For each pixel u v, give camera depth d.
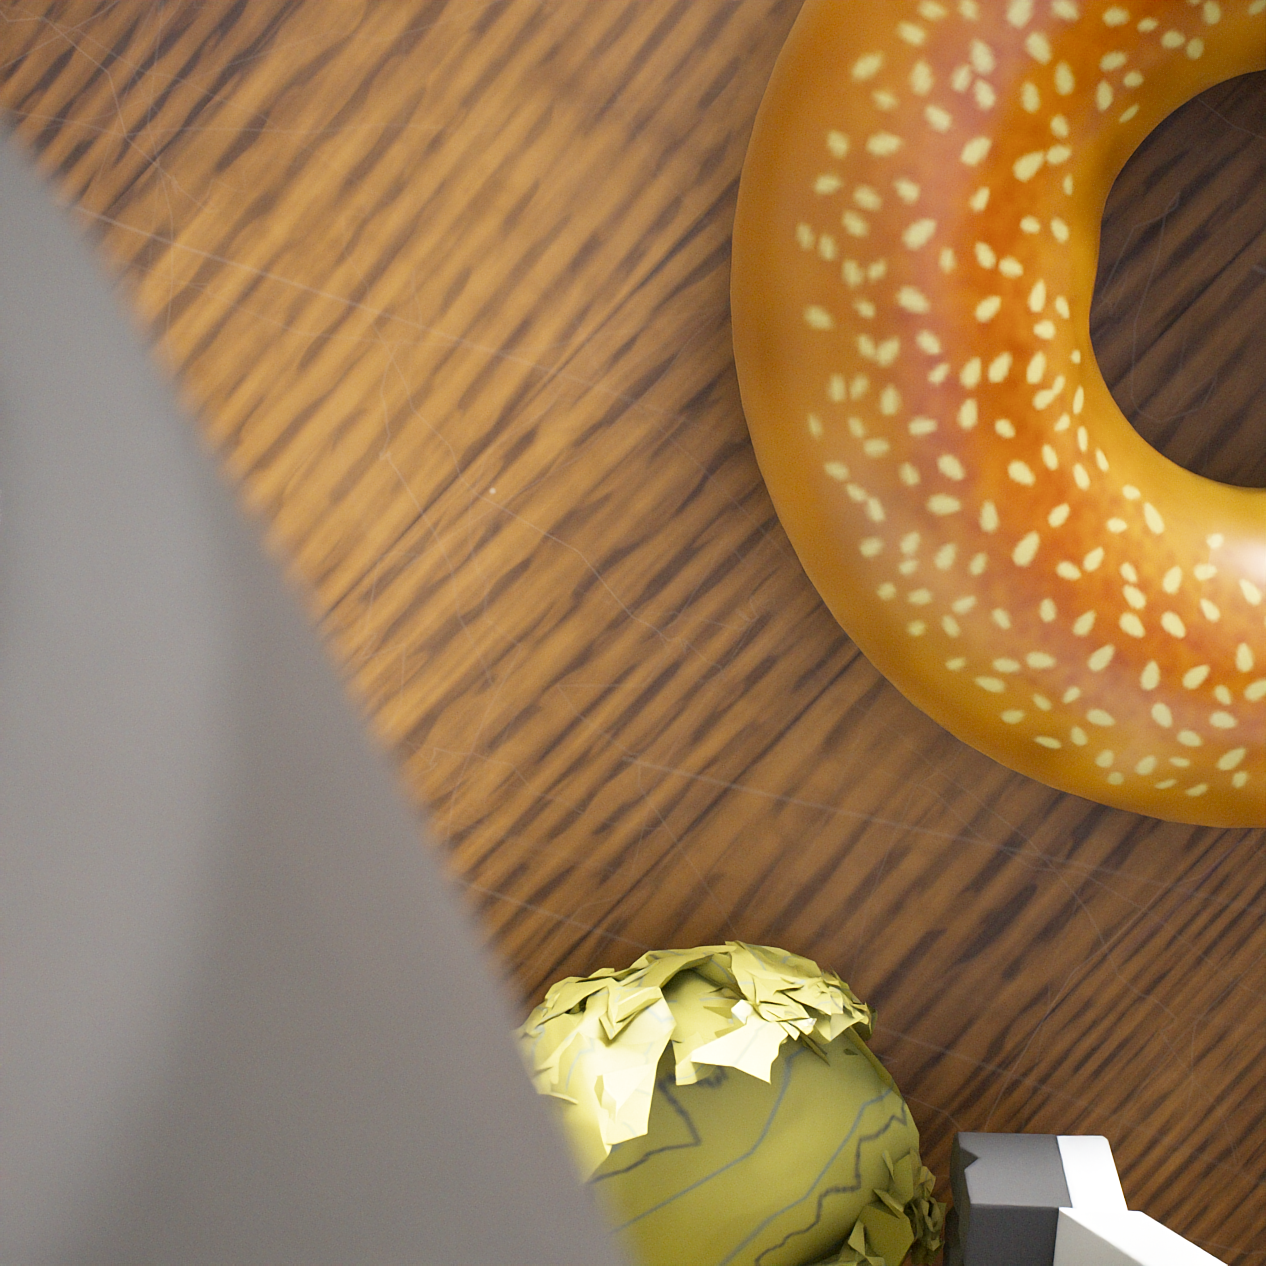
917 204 0.263
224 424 0.292
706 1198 0.293
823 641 0.304
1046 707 0.277
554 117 0.291
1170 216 0.300
